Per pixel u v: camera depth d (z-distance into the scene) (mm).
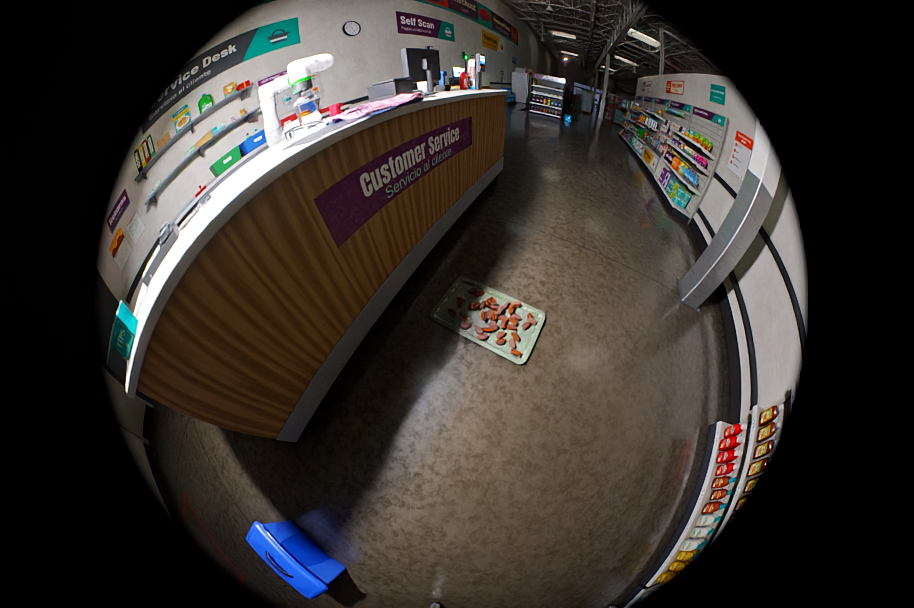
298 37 711
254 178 315
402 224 952
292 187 431
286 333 580
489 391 928
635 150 3163
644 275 1242
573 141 3112
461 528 577
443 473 733
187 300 245
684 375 799
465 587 352
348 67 1697
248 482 572
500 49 4302
